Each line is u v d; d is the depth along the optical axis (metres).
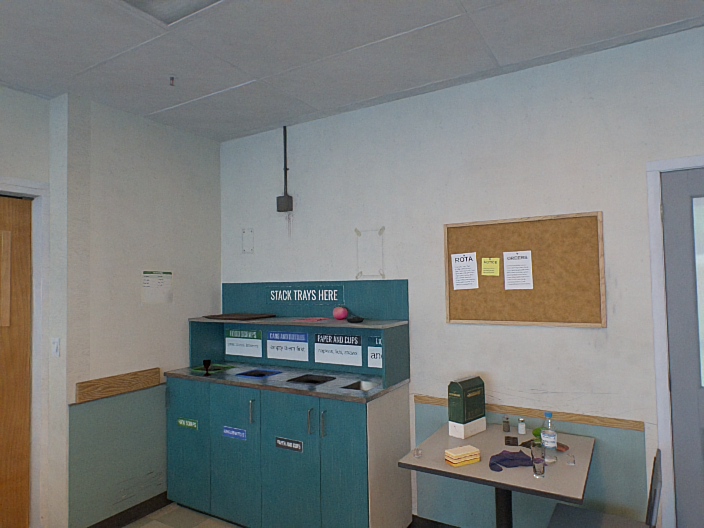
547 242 2.515
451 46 2.347
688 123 2.219
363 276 3.121
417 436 2.884
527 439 2.346
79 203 2.849
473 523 2.693
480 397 2.479
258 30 2.164
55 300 2.828
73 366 2.783
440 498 2.799
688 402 2.195
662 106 2.274
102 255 2.961
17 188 2.737
